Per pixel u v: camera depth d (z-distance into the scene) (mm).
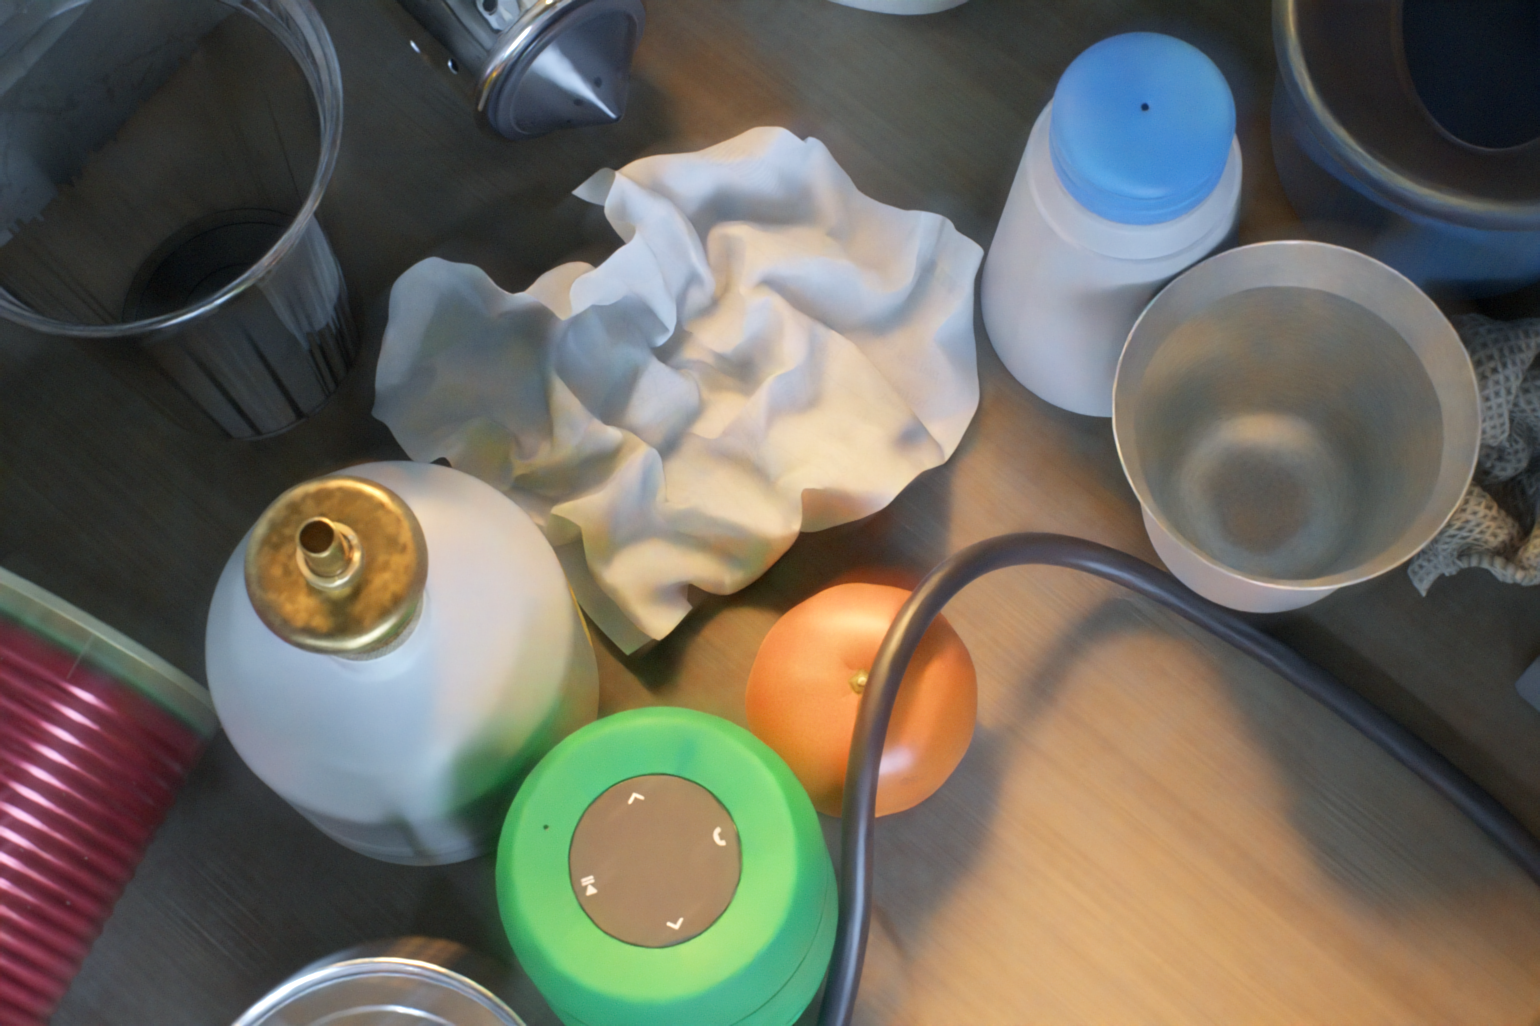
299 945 647
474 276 676
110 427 685
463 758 584
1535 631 657
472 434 668
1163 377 628
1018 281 639
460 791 587
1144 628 661
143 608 672
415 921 647
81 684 587
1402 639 658
